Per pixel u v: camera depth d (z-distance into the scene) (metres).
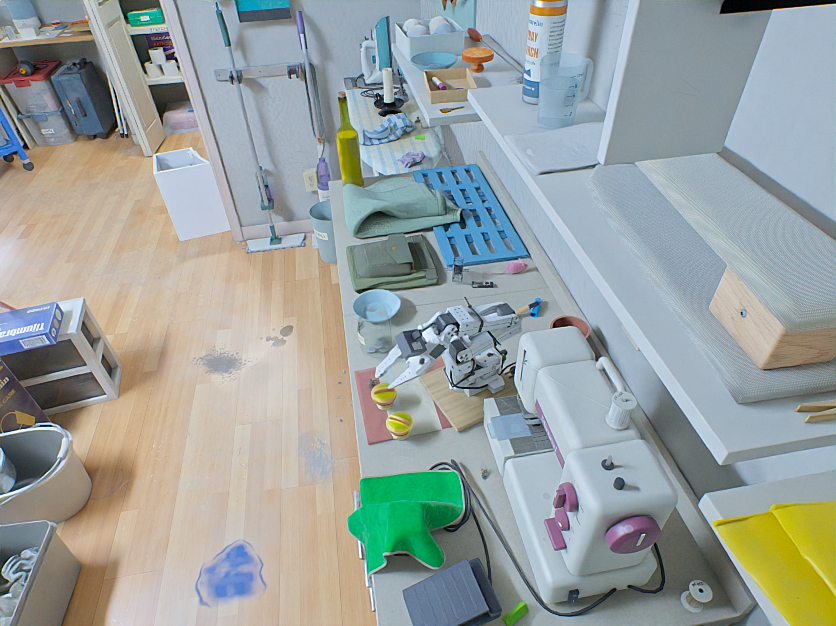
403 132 2.177
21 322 2.051
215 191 3.191
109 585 1.772
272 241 3.205
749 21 0.218
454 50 1.472
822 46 0.554
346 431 2.195
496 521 0.920
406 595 0.812
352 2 2.556
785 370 0.491
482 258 1.464
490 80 1.331
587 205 0.760
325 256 3.039
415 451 1.031
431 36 1.435
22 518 1.854
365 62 2.606
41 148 4.437
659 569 0.850
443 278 1.429
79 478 1.944
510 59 1.447
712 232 0.515
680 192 0.566
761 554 0.387
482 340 1.019
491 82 1.320
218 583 1.762
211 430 2.225
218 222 3.319
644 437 0.999
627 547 0.656
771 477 0.713
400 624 0.806
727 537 0.398
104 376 2.278
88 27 3.953
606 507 0.642
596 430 0.722
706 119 0.244
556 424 0.760
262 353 2.550
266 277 2.995
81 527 1.928
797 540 0.384
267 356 2.533
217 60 2.624
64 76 4.162
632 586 0.802
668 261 0.619
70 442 1.885
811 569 0.375
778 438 0.463
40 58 4.440
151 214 3.563
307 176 3.044
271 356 2.532
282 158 3.002
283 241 3.224
